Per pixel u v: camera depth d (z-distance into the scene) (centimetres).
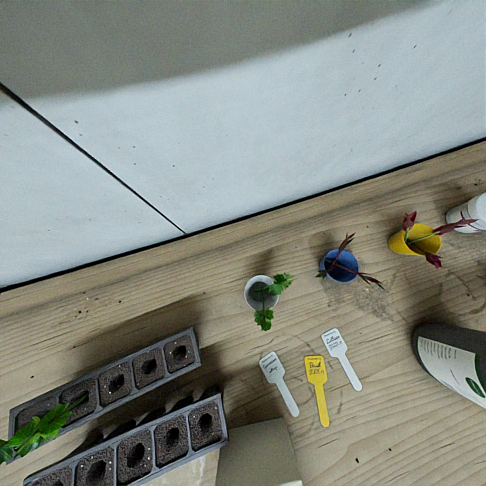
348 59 13.0
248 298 34.7
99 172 14.7
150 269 38.3
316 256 40.2
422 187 44.7
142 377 29.2
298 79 12.9
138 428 27.5
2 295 28.9
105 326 36.1
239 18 9.3
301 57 11.8
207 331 36.0
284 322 36.6
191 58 10.0
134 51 9.2
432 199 44.0
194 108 12.2
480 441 33.2
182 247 31.1
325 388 34.1
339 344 35.7
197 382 33.9
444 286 39.1
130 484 26.2
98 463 27.9
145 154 14.3
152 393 33.5
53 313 36.6
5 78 9.0
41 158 12.6
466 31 14.8
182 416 28.1
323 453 32.0
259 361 34.7
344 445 32.3
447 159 36.0
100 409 28.0
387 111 19.7
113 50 9.0
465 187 44.8
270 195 29.1
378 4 11.0
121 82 10.0
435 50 15.2
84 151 13.2
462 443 33.0
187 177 18.3
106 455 27.2
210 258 39.7
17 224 17.8
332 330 36.3
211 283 38.3
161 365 29.5
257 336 35.9
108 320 36.4
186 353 30.4
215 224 33.2
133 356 29.6
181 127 13.2
